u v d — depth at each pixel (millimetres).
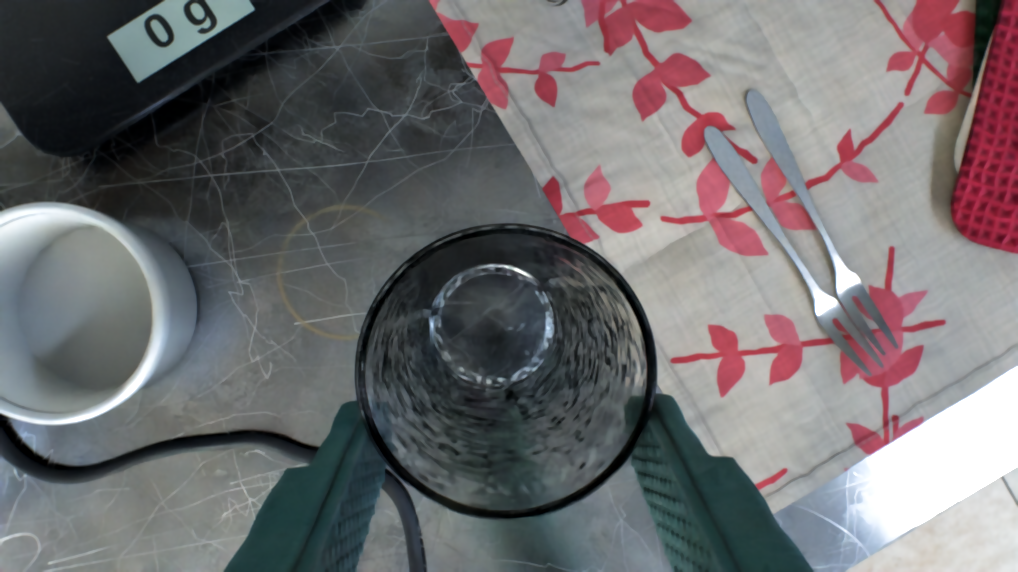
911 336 335
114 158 319
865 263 333
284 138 322
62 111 300
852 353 328
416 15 322
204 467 325
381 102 323
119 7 300
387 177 324
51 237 308
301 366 326
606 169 326
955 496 341
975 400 339
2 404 276
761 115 327
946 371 336
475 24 322
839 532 339
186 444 318
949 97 332
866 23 330
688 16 326
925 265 334
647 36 325
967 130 326
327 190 323
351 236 325
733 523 135
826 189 331
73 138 301
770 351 331
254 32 302
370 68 322
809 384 334
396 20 322
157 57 300
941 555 1278
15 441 322
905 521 340
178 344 306
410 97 324
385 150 324
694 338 331
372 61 322
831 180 330
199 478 326
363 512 169
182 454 325
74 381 315
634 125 326
